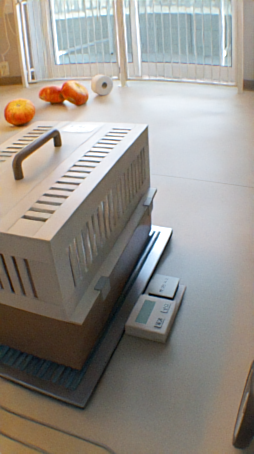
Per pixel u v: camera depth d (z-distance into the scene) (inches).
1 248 20.88
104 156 27.76
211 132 66.65
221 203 45.64
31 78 116.33
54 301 21.83
